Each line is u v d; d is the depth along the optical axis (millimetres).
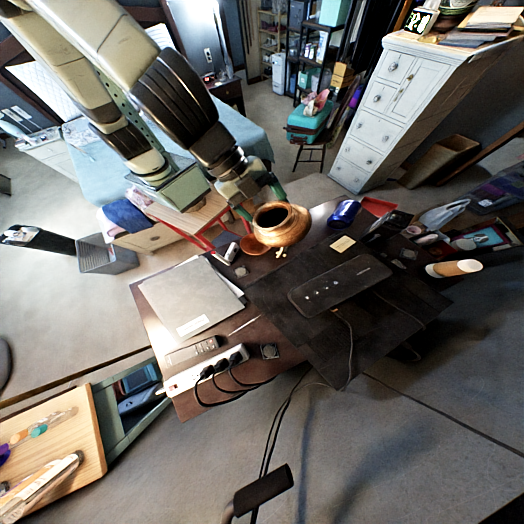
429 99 970
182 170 619
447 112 1152
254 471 352
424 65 907
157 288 507
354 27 1640
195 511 326
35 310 1635
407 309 393
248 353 444
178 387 409
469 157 1482
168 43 1662
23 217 2213
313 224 603
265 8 2337
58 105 1679
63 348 1459
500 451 225
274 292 438
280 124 2558
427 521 197
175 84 149
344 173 1805
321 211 623
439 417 296
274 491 208
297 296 370
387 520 211
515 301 504
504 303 518
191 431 605
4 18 212
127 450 679
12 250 1988
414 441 278
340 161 1747
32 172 2631
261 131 1458
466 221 1610
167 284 514
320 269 453
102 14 136
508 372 317
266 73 3067
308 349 377
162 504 373
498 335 410
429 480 228
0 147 3061
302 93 2670
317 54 1998
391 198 1801
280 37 2422
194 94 157
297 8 1952
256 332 471
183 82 149
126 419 1076
